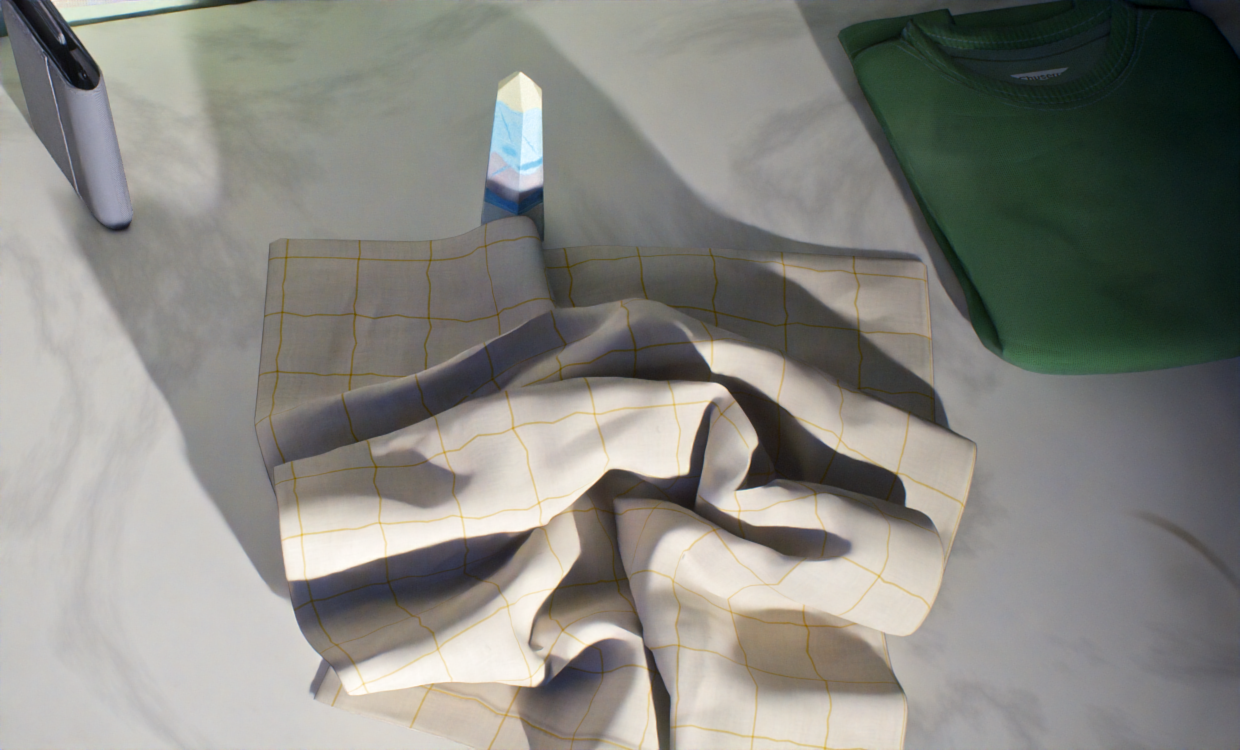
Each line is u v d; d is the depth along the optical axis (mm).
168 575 1037
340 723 994
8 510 1057
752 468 1027
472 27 1237
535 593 999
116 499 1061
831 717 978
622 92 1210
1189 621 1025
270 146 1187
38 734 991
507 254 1112
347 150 1186
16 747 987
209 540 1048
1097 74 1201
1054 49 1221
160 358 1108
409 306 1124
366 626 1007
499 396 1019
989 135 1173
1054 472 1071
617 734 965
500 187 1119
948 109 1183
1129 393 1097
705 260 1131
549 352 1073
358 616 1016
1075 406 1093
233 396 1095
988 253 1122
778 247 1149
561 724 988
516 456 1010
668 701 980
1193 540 1049
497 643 980
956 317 1124
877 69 1196
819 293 1129
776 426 1056
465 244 1136
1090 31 1227
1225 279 1117
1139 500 1062
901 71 1197
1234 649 1016
